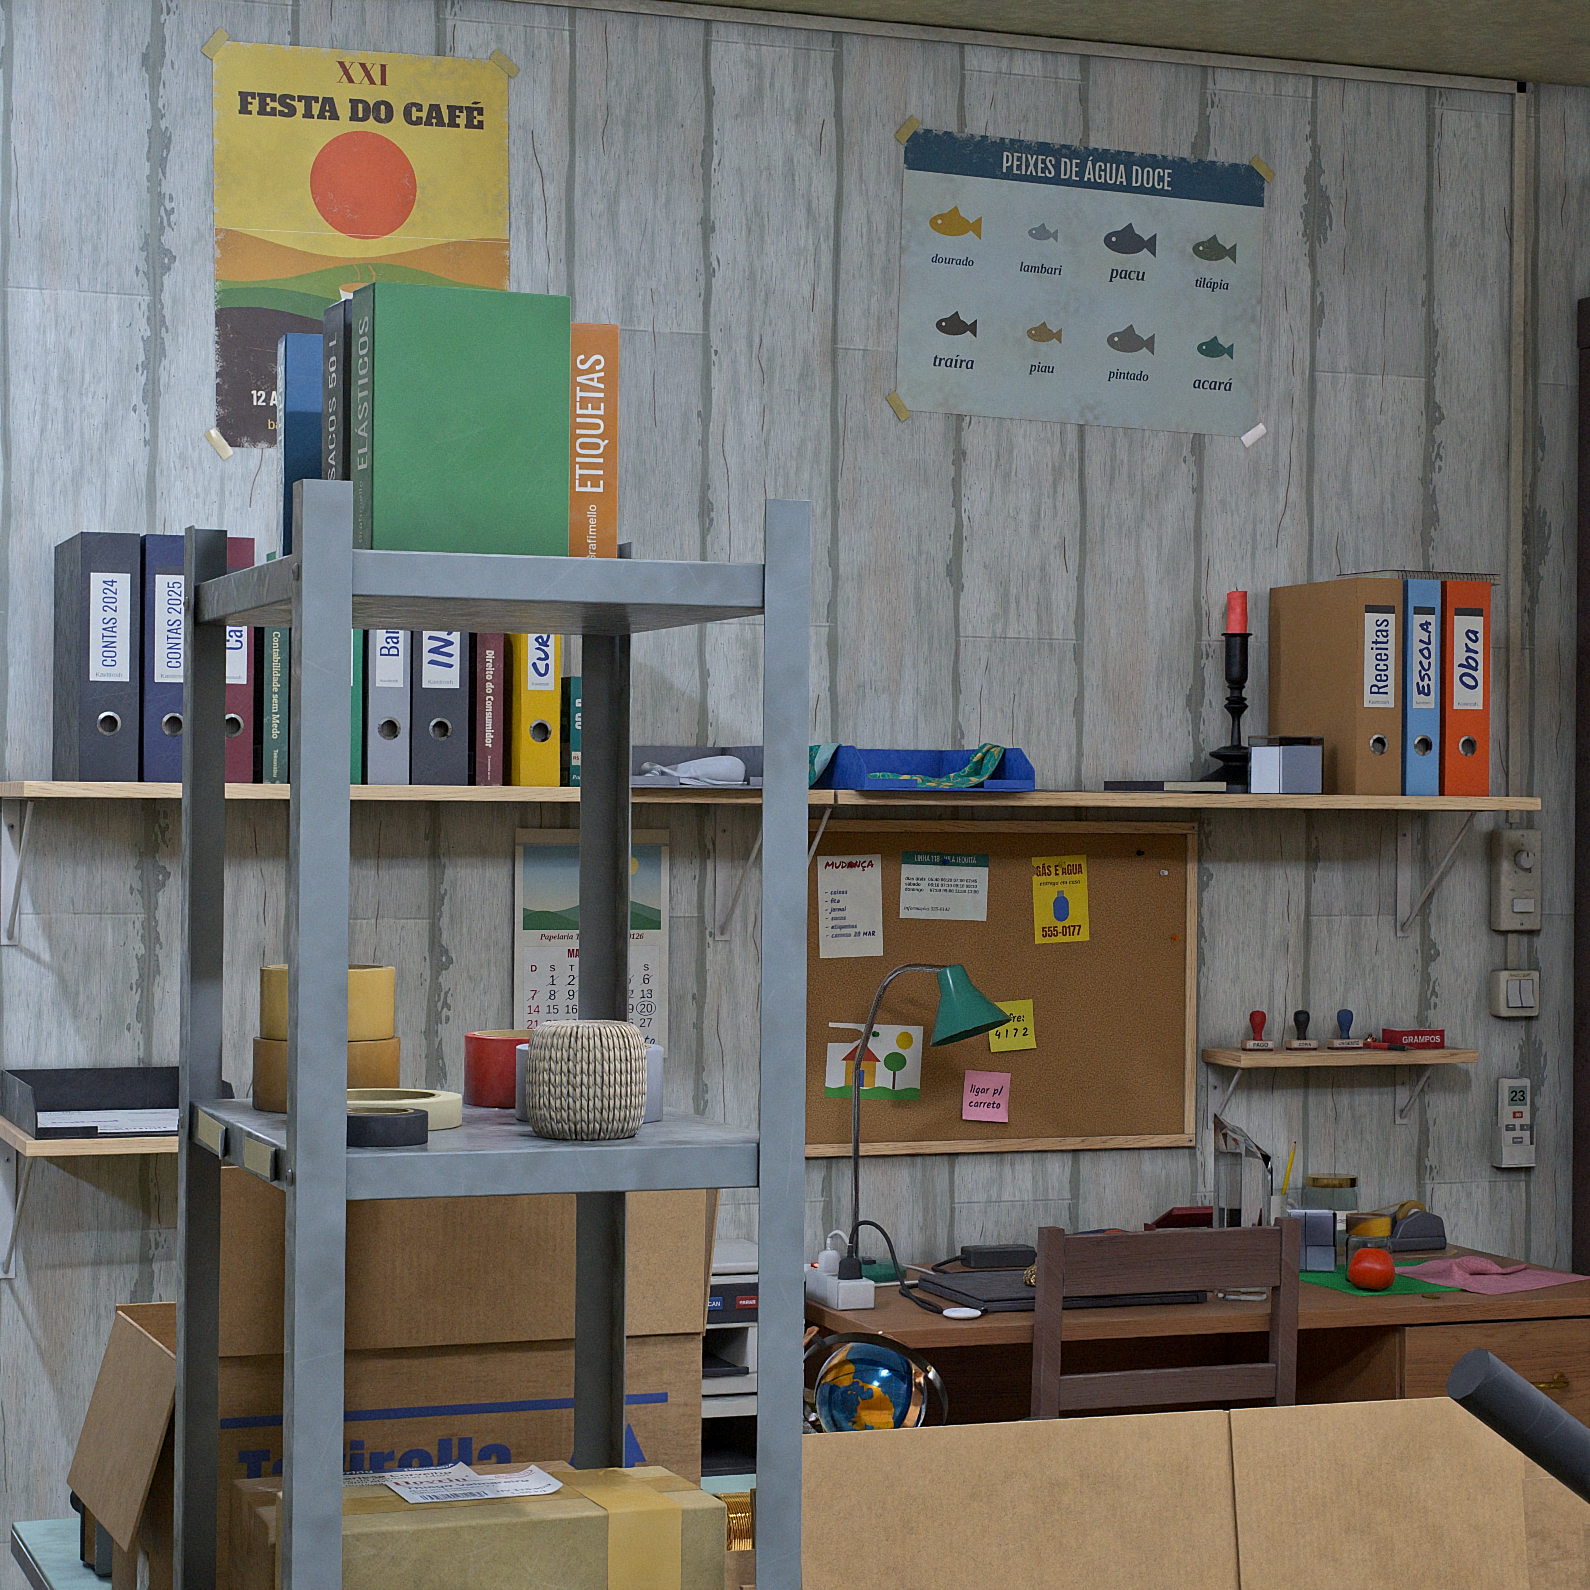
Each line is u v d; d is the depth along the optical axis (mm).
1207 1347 5135
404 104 4779
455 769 4504
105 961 4635
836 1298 4561
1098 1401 4453
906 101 5043
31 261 4602
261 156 4708
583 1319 2475
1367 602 4980
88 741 4339
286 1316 2021
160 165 4662
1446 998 5360
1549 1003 5425
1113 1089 5145
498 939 4826
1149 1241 4468
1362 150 5309
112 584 4348
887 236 5033
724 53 4945
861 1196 5017
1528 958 5411
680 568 2088
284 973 2281
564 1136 2110
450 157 4801
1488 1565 2715
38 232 4605
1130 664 5170
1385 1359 4701
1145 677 5178
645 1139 2119
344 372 2158
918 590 5049
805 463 4987
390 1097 2238
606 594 2071
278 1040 2285
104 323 4635
